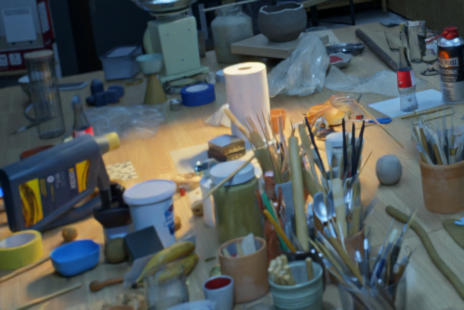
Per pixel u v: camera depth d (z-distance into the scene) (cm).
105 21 745.1
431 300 204.4
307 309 194.6
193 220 256.8
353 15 617.8
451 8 722.1
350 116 325.4
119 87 375.3
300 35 403.7
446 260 220.5
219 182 235.4
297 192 215.7
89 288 225.4
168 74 390.1
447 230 233.9
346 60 380.9
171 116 346.6
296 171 217.0
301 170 217.8
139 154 311.3
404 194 258.2
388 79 347.8
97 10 738.5
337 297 209.6
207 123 333.6
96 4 737.6
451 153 245.0
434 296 205.9
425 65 376.3
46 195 257.8
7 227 267.3
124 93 382.2
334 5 841.1
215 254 236.0
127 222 245.7
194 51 395.2
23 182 253.3
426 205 247.1
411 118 317.0
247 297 211.3
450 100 326.6
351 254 212.6
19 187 252.8
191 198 270.9
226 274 211.2
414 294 207.5
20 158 308.8
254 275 211.0
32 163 255.5
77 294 225.1
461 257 221.2
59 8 709.6
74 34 719.4
